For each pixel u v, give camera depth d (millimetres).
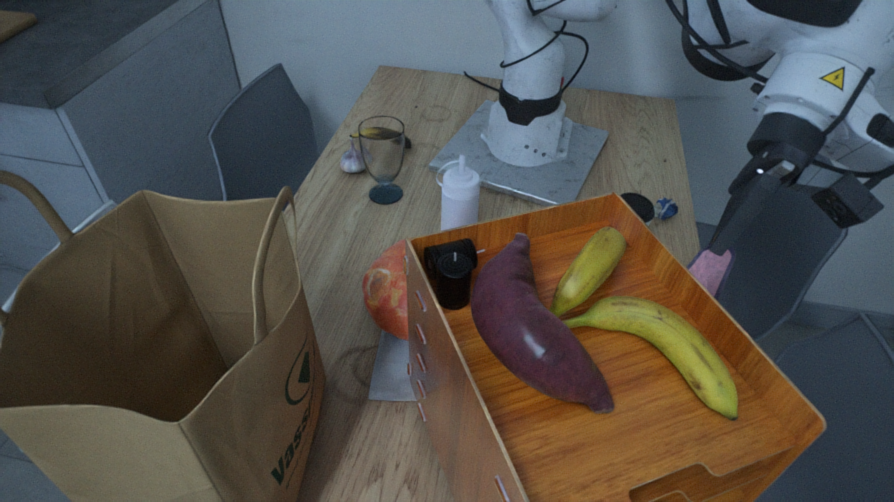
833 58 493
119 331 573
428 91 1368
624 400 497
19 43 1137
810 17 494
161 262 602
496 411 486
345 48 1500
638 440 470
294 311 459
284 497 557
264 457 491
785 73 516
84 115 1097
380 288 782
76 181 1178
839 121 488
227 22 1519
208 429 402
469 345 536
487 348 534
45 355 472
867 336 791
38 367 458
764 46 554
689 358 498
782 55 545
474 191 854
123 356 583
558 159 1135
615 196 649
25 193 456
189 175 1463
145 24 1219
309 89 1611
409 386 770
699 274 546
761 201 496
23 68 1060
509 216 613
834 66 491
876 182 501
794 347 927
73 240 501
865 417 778
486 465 472
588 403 477
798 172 472
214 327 708
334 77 1567
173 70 1335
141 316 598
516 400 494
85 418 388
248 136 1262
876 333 775
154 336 623
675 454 462
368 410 743
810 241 1051
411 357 715
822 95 489
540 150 1110
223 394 407
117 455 419
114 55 1146
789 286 1062
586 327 556
